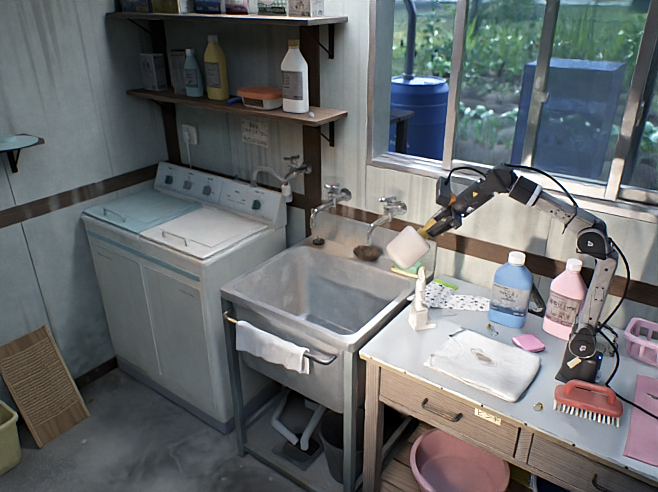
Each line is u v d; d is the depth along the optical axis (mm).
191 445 2233
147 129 2487
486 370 1415
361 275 1996
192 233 2043
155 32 2351
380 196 1955
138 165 2497
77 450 2214
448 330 1600
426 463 1914
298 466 2125
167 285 2065
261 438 2265
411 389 1482
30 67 2002
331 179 2064
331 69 1881
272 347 1659
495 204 1699
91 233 2280
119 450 2212
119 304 2370
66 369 2335
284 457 2166
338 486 2045
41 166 2130
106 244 2244
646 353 1488
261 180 2298
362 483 1897
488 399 1333
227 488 2040
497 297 1592
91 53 2178
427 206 1851
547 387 1371
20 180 2077
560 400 1279
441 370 1412
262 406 2438
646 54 1343
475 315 1672
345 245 2124
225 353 2097
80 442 2253
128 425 2338
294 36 1923
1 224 2059
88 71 2187
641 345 1438
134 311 2308
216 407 2193
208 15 1879
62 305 2361
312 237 2194
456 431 1443
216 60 2032
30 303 2238
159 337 2259
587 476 1245
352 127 1917
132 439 2266
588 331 1296
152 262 2075
